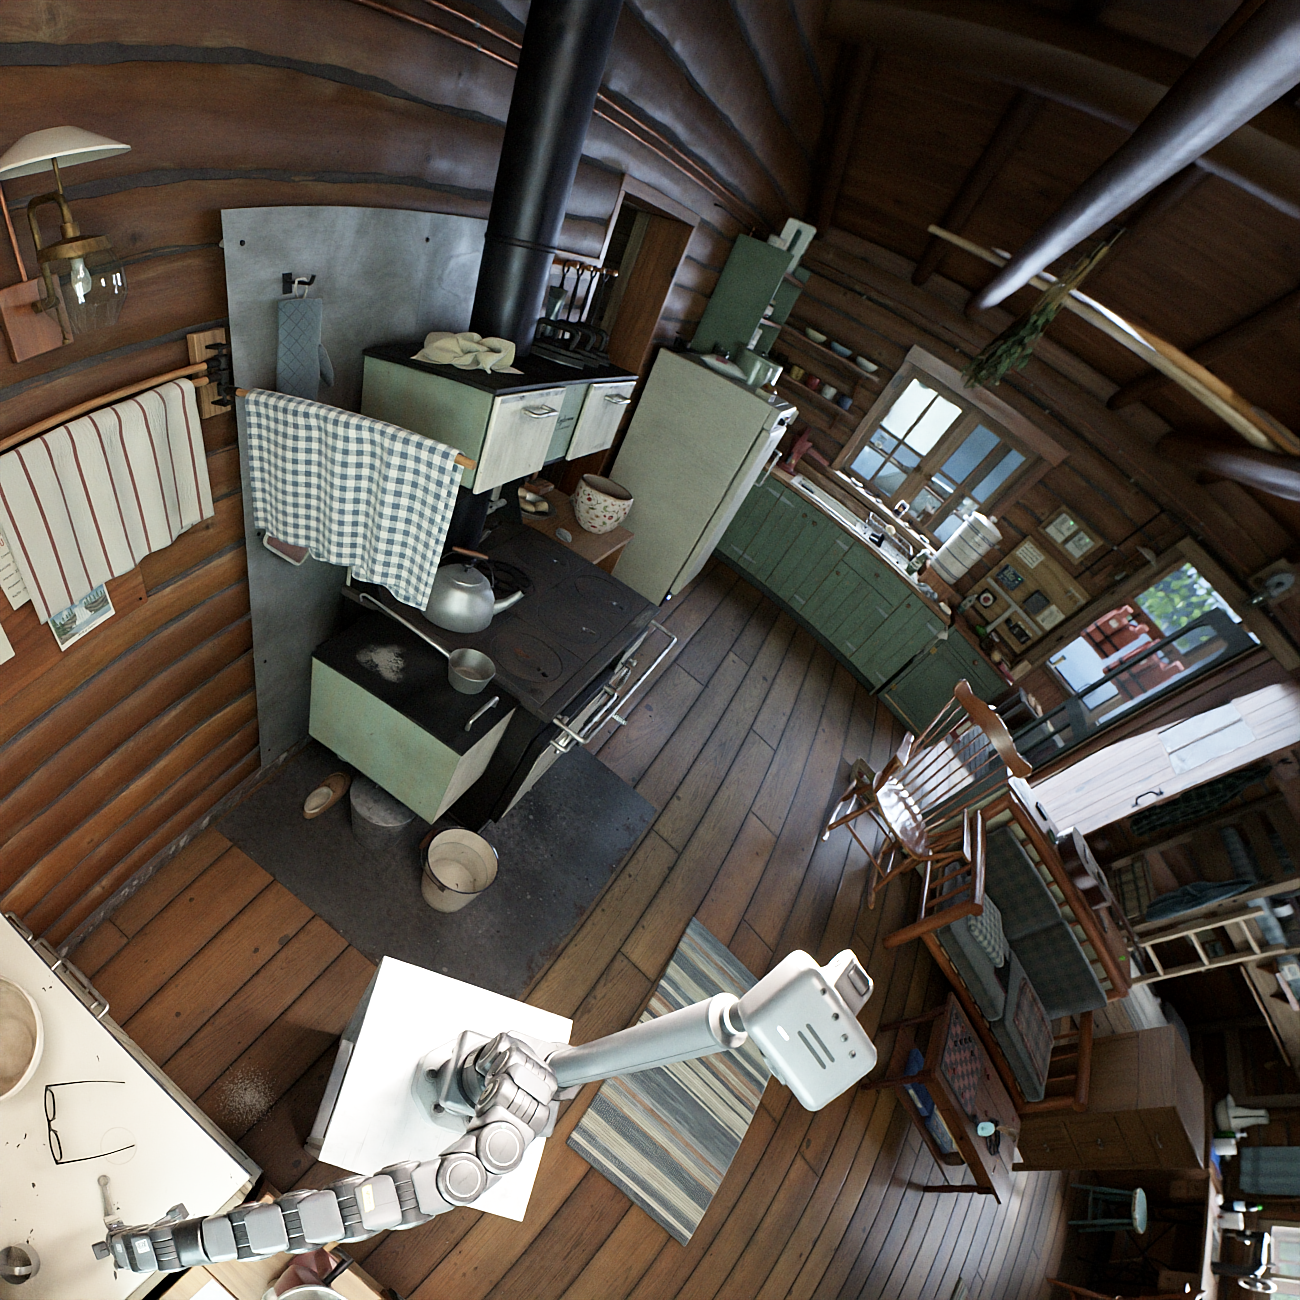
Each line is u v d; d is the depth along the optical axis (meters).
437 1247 1.650
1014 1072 1.314
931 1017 1.417
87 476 0.640
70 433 0.554
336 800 1.995
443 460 0.553
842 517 1.694
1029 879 1.155
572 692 1.193
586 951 1.863
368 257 0.468
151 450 0.654
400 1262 1.643
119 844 1.678
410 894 1.924
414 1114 0.952
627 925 1.882
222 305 0.495
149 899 1.949
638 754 2.069
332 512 0.752
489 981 1.843
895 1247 1.486
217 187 0.288
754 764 2.067
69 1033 0.987
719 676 2.213
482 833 1.977
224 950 1.896
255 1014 1.844
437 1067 0.925
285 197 0.330
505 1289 1.606
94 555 0.792
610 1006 1.812
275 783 2.046
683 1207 1.622
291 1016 1.837
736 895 1.902
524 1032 0.979
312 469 0.705
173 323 0.494
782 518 1.879
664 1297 1.558
